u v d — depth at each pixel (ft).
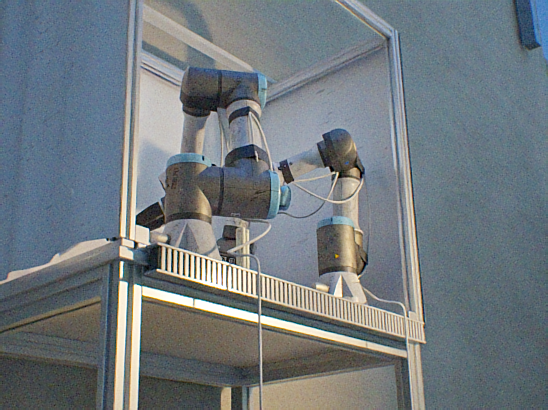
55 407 5.856
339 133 6.239
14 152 4.842
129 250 3.940
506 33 15.726
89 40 4.417
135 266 3.988
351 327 5.224
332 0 6.287
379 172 6.747
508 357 12.184
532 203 14.585
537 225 14.515
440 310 10.844
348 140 6.209
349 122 7.096
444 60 13.004
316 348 6.189
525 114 15.454
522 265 13.502
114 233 3.915
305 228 7.185
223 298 4.446
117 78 4.220
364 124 6.978
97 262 3.993
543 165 15.560
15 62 5.108
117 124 4.122
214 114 7.880
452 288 11.279
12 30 5.214
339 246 5.818
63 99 4.535
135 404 3.782
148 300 4.066
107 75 4.255
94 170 4.086
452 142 12.475
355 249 5.931
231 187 4.788
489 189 13.177
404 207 6.277
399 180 6.398
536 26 16.175
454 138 12.571
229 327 5.417
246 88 5.261
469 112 13.299
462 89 13.301
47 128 4.628
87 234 3.974
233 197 4.792
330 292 5.667
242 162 4.911
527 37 16.092
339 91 7.263
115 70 4.244
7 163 4.860
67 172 4.247
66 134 4.360
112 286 3.961
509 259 13.127
